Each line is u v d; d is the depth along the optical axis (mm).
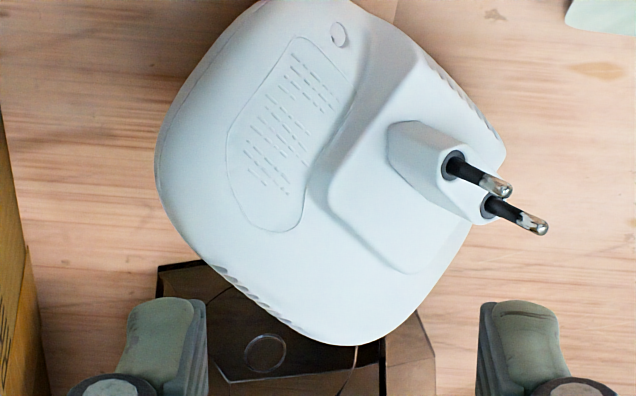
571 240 481
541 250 485
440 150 360
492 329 258
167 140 367
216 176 365
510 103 428
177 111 368
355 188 372
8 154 446
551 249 485
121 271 499
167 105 431
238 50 367
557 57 412
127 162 453
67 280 504
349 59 376
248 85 365
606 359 539
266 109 366
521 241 482
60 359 545
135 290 508
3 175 437
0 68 420
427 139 365
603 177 454
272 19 369
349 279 392
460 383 554
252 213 371
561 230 476
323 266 385
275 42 367
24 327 484
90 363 547
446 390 558
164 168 368
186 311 262
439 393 560
